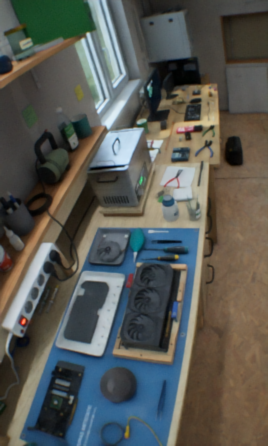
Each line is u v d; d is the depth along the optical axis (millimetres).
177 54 2582
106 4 1865
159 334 740
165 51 2584
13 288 719
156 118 2136
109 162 1065
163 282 858
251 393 1294
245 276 1842
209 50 3052
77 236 1188
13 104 919
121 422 631
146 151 1249
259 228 2097
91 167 1076
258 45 2935
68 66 1256
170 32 2418
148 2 2717
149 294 841
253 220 2169
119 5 1931
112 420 640
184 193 1192
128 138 1170
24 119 987
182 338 775
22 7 828
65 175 1061
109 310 893
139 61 2373
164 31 2422
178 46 2514
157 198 1238
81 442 605
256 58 3070
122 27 2078
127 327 786
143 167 1198
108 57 1853
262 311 1629
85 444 600
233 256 1982
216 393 1351
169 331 781
